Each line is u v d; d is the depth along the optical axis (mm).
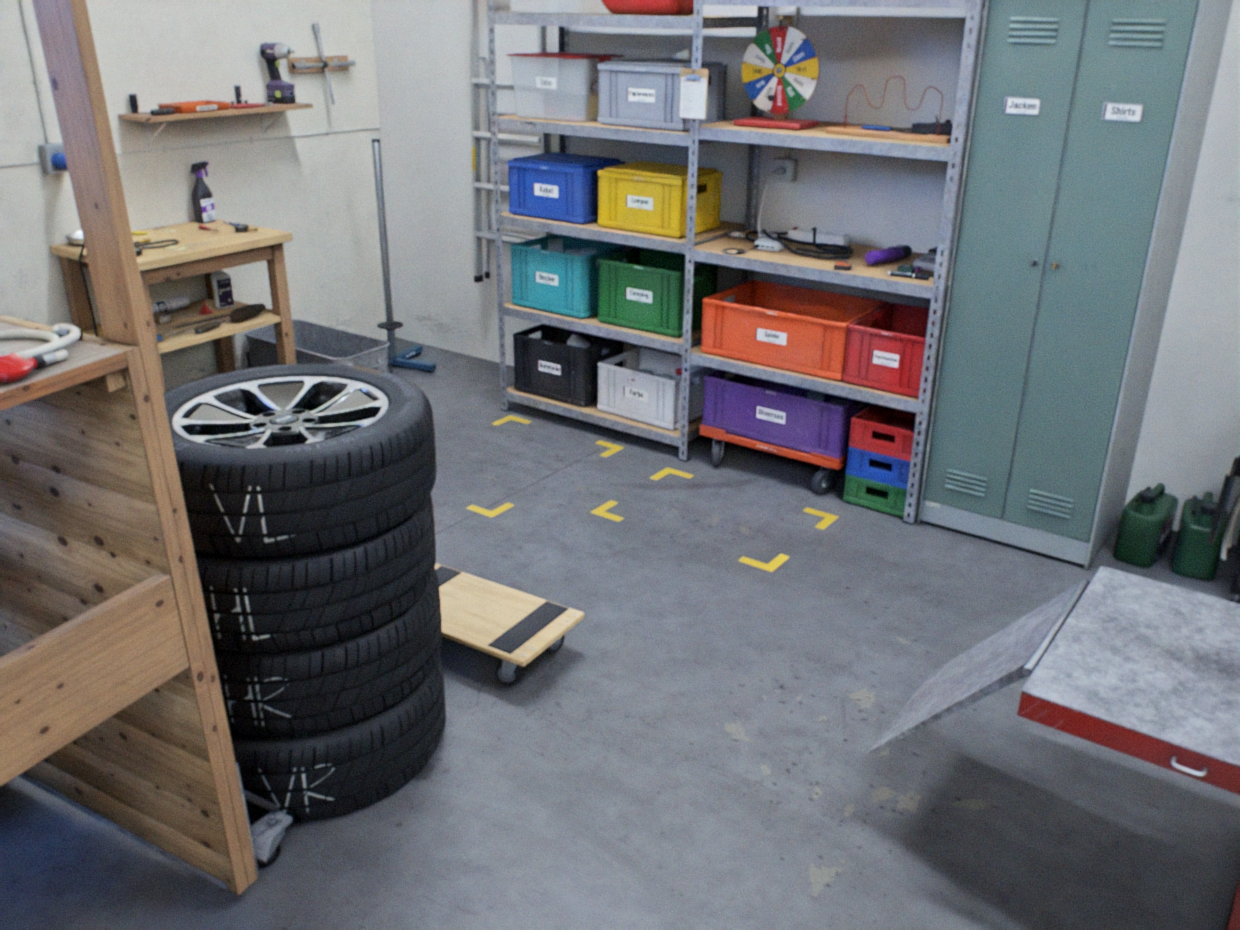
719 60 4382
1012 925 2236
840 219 4294
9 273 4282
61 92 1622
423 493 2421
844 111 4145
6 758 1701
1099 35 3116
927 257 3860
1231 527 2064
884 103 4045
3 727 1686
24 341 1782
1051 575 3605
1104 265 3305
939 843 2453
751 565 3652
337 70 5301
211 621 2274
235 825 2180
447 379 5404
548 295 4668
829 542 3812
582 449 4579
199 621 1987
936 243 4099
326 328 5293
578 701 2937
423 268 5767
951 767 2696
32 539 2114
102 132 1623
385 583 2379
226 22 4781
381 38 5420
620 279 4425
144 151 4608
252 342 5152
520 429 4786
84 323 4514
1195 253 3598
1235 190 3473
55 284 4441
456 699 2941
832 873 2366
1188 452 3809
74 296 4452
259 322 4667
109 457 1871
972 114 3390
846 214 4273
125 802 2335
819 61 4140
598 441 4659
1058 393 3510
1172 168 3156
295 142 5223
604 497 4140
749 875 2358
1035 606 3419
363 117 5521
